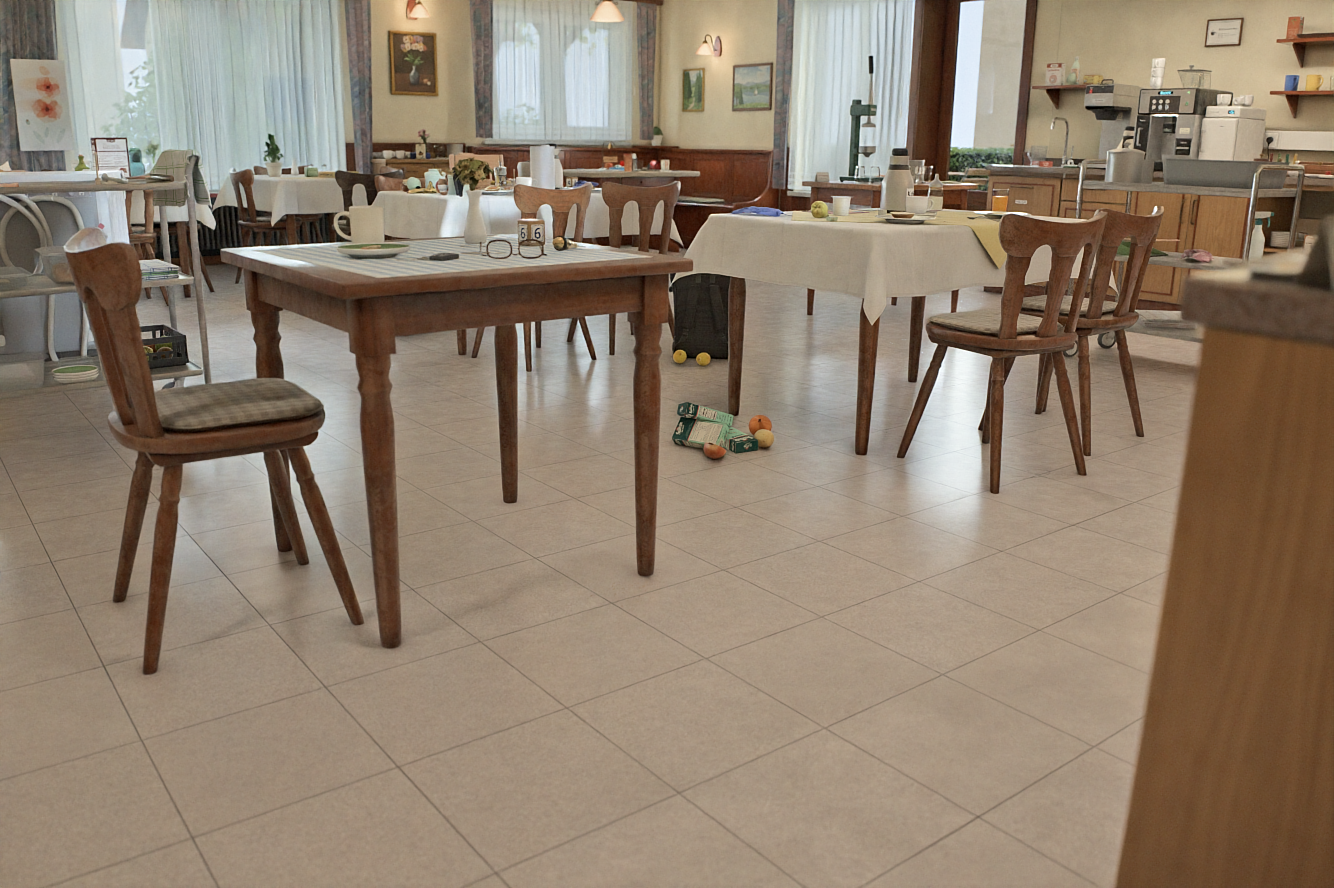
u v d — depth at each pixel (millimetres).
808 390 4468
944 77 8656
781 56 9437
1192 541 860
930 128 8730
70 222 4211
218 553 2620
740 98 10214
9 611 2269
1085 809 1636
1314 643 793
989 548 2723
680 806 1640
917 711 1927
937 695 1984
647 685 2012
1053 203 7075
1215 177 4553
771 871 1492
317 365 4848
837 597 2417
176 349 3744
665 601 2385
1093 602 2399
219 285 7533
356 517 2889
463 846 1537
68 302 4285
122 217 4683
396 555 2098
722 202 10391
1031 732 1857
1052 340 3150
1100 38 7260
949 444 3680
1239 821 861
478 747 1794
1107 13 7188
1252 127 6297
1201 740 879
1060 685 2023
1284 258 848
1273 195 4552
